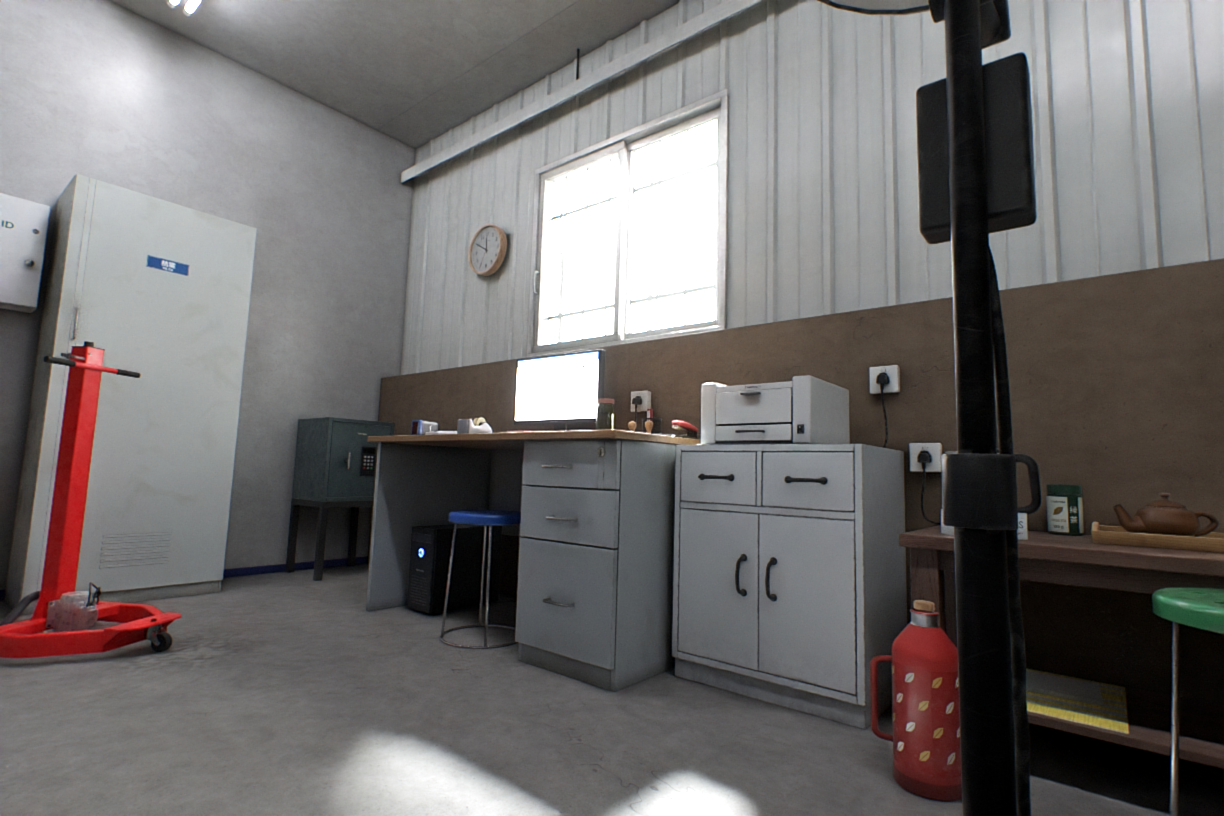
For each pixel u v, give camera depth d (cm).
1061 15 188.2
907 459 190.4
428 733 142.1
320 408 366.7
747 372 229.0
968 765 31.9
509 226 351.3
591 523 181.8
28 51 272.4
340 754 130.5
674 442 200.1
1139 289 158.9
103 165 291.3
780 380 220.2
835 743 143.6
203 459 283.0
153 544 266.8
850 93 228.9
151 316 269.9
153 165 306.8
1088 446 162.3
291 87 360.3
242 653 196.9
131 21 302.4
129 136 299.7
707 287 272.7
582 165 317.6
